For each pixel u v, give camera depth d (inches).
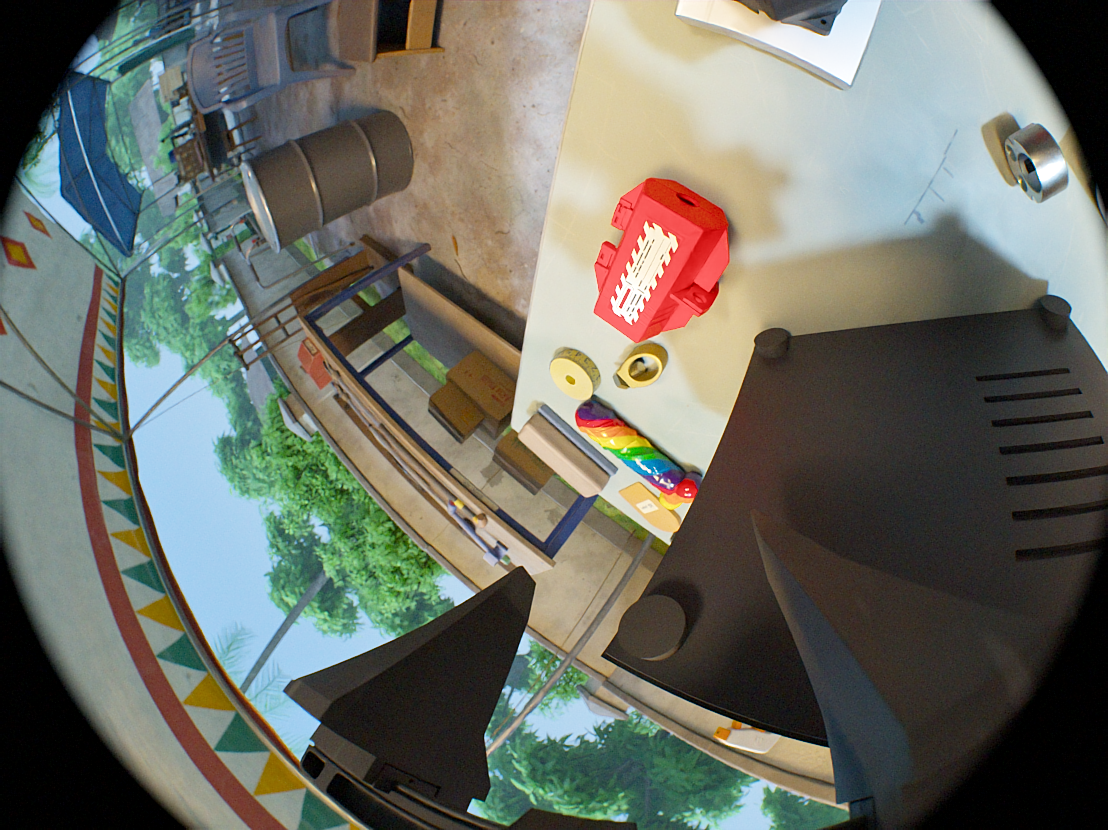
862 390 4.50
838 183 4.44
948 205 2.91
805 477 4.10
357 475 89.42
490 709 2.67
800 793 10.31
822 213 5.04
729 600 3.36
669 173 6.67
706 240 5.80
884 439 3.55
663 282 6.69
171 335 444.59
